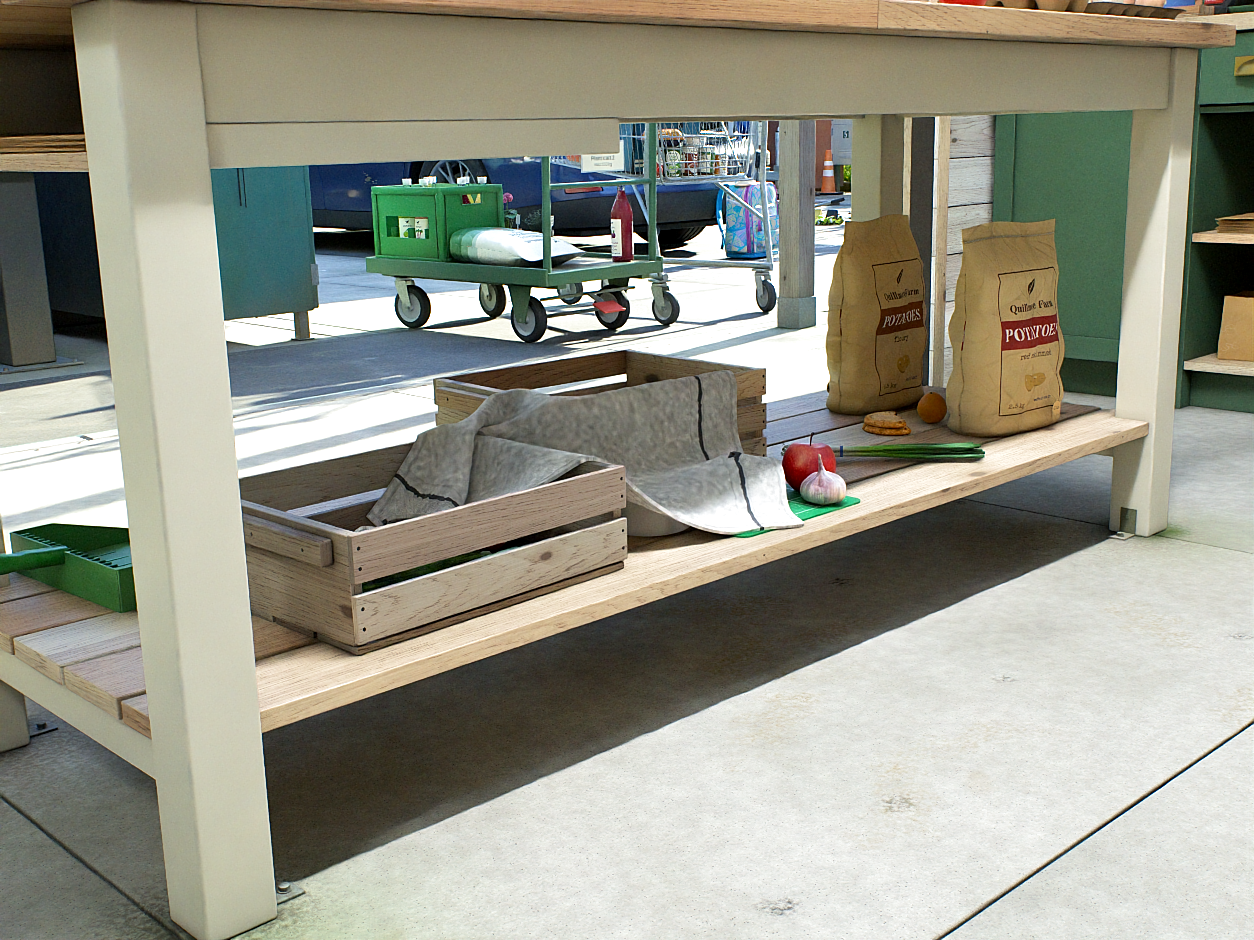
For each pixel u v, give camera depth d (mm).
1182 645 1885
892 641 1926
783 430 2343
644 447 1866
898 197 2671
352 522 1693
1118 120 3390
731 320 5279
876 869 1336
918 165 3568
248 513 1459
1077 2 1952
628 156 5279
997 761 1556
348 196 8617
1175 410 3407
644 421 1873
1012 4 1961
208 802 1210
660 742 1626
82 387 4169
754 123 12362
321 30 1187
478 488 1715
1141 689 1743
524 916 1271
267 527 1409
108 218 1117
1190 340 3406
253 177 4820
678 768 1558
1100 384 3612
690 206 7849
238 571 1197
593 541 1571
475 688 1799
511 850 1389
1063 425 2326
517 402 1848
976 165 3645
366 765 1586
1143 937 1214
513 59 1329
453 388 1986
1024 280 2236
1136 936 1216
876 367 2433
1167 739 1600
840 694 1750
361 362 4506
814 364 4211
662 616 2049
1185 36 2121
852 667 1837
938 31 1698
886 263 2428
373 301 6210
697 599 2120
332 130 1208
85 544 1729
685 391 1922
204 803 1208
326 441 3307
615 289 4972
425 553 1402
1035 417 2291
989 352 2215
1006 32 1796
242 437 3376
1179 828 1399
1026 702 1712
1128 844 1371
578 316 5512
